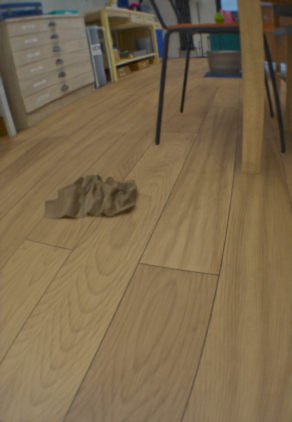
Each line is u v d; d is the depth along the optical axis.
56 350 0.367
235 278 0.451
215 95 1.547
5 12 1.064
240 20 0.467
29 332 0.395
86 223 0.633
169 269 0.490
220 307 0.408
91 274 0.500
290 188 0.650
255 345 0.340
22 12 1.167
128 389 0.309
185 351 0.353
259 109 0.602
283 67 3.064
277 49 1.097
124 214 0.644
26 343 0.376
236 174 0.734
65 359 0.353
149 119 1.235
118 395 0.302
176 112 1.287
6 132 1.524
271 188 0.659
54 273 0.510
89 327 0.403
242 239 0.527
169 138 1.001
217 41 2.473
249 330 0.363
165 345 0.365
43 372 0.332
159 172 0.790
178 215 0.616
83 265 0.521
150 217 0.622
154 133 1.065
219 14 0.758
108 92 2.041
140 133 1.085
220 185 0.697
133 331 0.391
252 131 0.648
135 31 3.550
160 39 3.961
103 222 0.628
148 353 0.357
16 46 1.209
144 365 0.340
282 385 0.275
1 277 0.509
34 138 1.295
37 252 0.566
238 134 0.976
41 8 1.347
